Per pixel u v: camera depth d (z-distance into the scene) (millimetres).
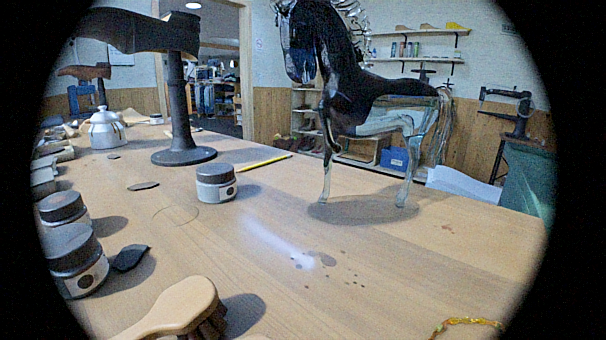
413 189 391
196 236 252
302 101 3743
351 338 148
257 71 2976
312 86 3495
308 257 227
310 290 188
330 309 171
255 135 3224
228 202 330
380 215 307
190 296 138
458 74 2355
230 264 214
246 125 3137
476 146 2417
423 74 2306
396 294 184
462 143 2508
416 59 2402
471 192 1483
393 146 2895
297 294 184
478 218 299
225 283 192
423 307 170
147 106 2090
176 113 482
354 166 3352
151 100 2104
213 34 5828
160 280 189
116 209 296
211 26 5008
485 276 197
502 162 2274
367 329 154
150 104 2106
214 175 308
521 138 1856
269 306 172
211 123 6857
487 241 249
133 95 1969
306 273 206
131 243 232
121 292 171
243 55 2836
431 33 2310
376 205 334
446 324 154
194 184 386
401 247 243
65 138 717
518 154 1068
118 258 203
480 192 1530
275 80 3253
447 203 343
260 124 3245
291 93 3523
